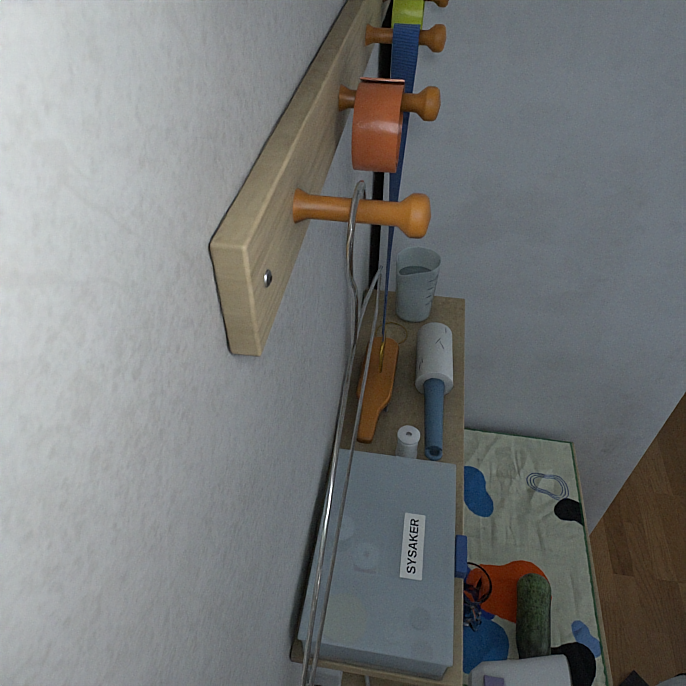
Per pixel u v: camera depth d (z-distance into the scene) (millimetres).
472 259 938
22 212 112
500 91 746
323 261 490
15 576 122
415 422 757
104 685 170
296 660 558
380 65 792
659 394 1084
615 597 1758
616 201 827
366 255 919
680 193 803
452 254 938
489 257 930
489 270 948
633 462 1240
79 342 136
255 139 257
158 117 163
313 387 515
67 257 128
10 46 103
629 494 2014
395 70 489
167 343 187
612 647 1656
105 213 141
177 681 235
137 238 159
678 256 873
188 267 197
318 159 329
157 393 184
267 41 258
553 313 989
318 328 504
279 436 387
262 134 267
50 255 122
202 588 254
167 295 183
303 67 334
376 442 734
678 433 2204
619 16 666
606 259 897
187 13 174
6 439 114
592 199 831
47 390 126
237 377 271
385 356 797
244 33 227
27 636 129
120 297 153
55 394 129
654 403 1103
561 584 977
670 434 2200
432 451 695
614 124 752
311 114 296
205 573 256
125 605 178
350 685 868
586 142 774
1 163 105
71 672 150
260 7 243
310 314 455
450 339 813
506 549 1021
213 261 215
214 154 209
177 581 222
